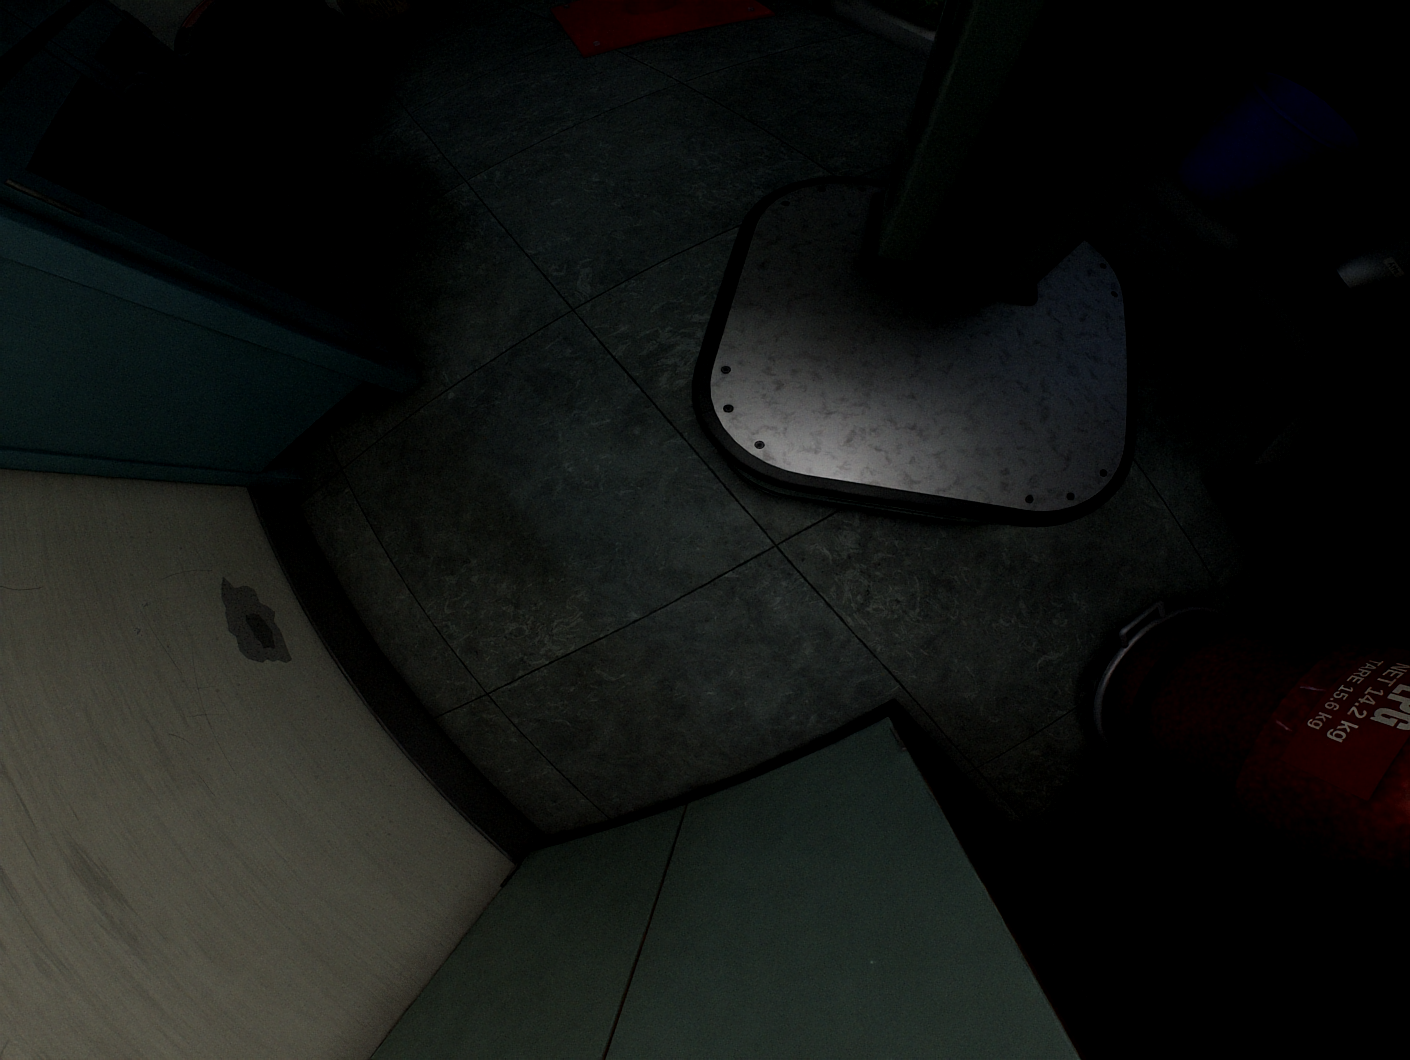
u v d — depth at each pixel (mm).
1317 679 245
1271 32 80
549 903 372
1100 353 391
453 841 476
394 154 820
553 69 822
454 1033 171
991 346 399
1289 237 461
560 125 782
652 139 755
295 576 606
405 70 893
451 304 735
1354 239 405
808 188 433
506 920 351
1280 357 615
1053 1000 107
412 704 634
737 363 413
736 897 301
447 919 352
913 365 402
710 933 259
